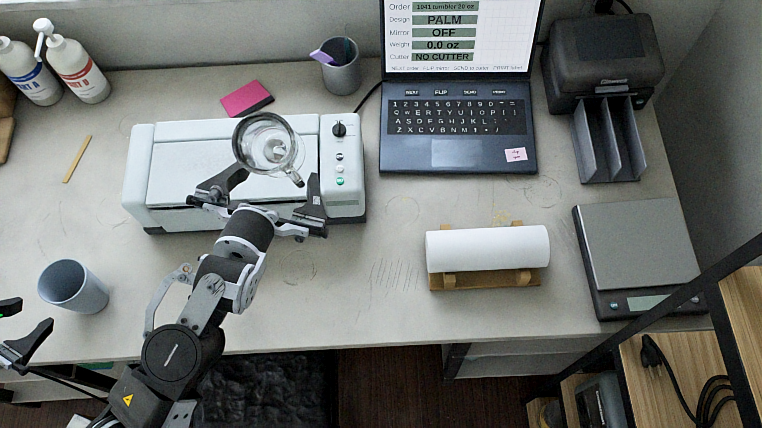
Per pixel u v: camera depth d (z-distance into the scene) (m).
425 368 1.751
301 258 1.108
